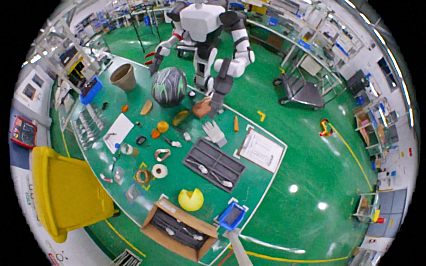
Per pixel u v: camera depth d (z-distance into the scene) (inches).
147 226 21.16
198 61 35.31
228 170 29.36
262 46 97.40
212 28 20.08
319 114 77.12
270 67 86.35
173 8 16.84
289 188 58.90
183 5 17.18
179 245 20.65
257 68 83.88
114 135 29.77
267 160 30.84
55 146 48.78
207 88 46.50
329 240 44.05
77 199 20.67
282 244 47.54
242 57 22.00
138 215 24.08
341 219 49.86
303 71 92.66
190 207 22.81
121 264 30.97
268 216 53.79
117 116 31.70
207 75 41.77
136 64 39.07
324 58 60.65
